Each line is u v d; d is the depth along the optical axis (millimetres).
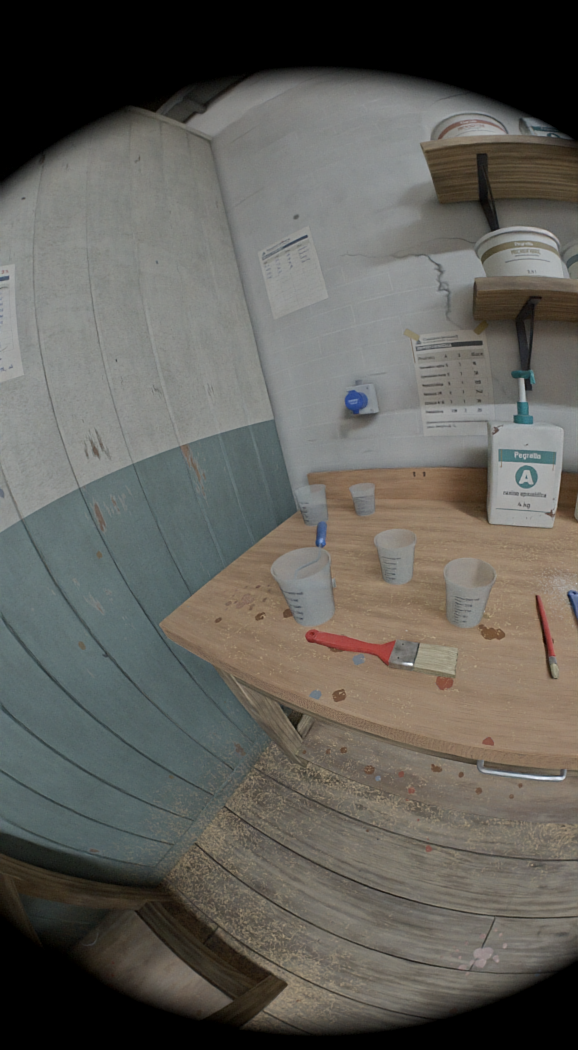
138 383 482
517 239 196
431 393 638
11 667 285
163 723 599
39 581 355
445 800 557
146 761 532
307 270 559
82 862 249
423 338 560
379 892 412
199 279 519
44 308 230
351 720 293
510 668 271
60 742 343
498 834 471
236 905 389
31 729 292
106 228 229
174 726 630
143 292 405
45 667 352
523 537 502
